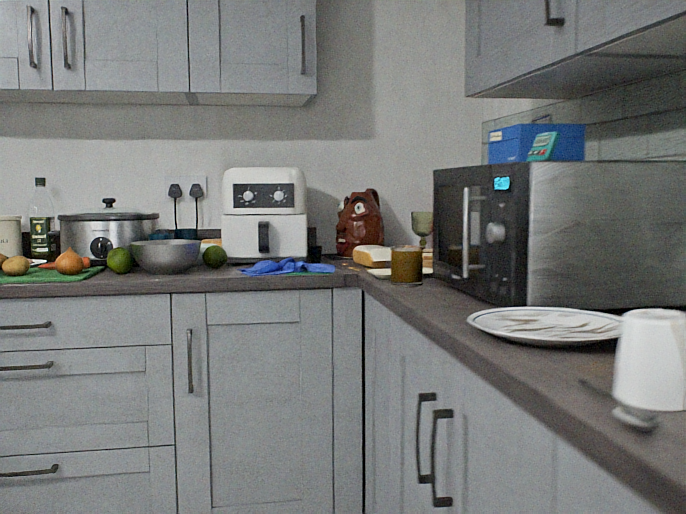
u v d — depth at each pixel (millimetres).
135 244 1857
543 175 1200
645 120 1546
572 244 1222
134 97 2146
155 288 1794
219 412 1886
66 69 1984
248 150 2410
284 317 1881
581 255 1227
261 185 2058
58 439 1809
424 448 1370
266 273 1890
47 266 1931
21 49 1959
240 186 2054
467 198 1321
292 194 2067
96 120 2314
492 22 1655
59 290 1753
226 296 1848
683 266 1264
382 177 2501
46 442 1805
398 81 2477
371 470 1855
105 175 2336
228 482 1909
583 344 983
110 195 2345
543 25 1369
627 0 1082
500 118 2363
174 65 2034
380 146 2488
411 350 1414
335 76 2436
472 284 1412
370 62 2453
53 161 2303
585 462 722
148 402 1840
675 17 984
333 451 1955
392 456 1605
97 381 1822
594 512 706
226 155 2398
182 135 2367
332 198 2477
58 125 2295
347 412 1938
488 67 1661
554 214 1210
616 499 665
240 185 2054
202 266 2095
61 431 1809
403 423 1528
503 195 1242
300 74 2099
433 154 2525
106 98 2165
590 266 1232
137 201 2362
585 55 1258
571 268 1226
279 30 2086
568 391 788
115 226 2035
